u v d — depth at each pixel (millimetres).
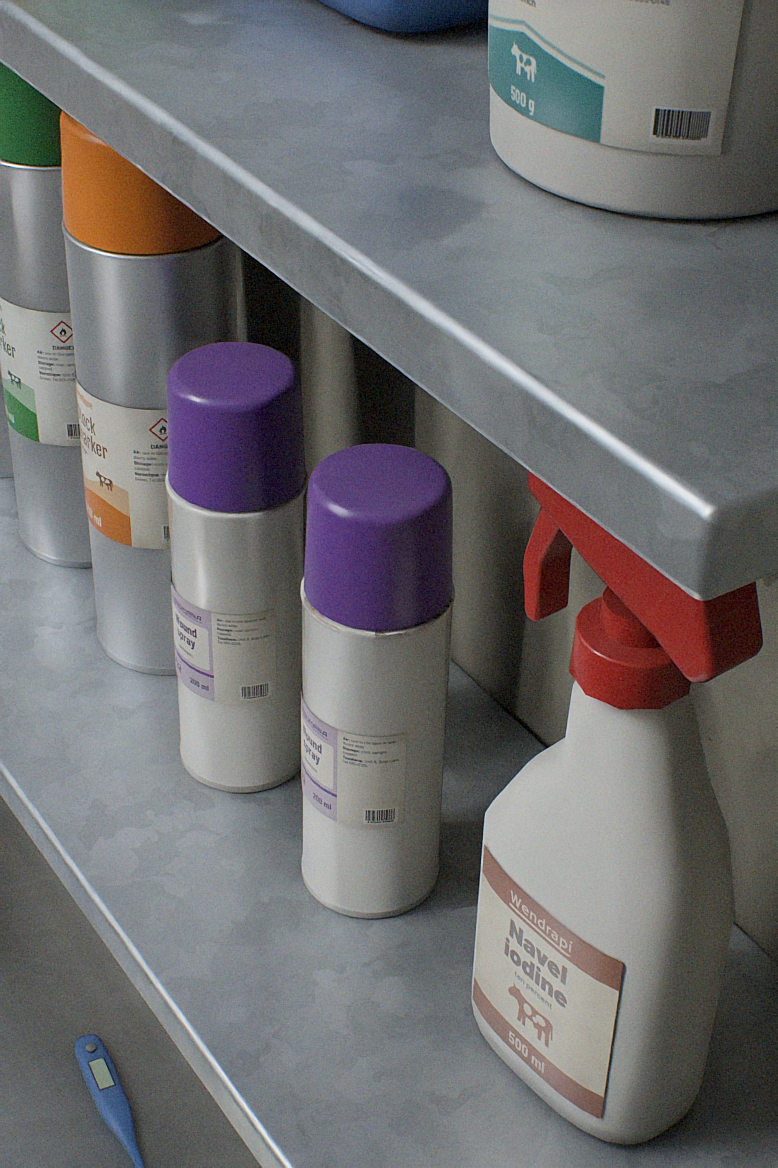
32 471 843
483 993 628
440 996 661
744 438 324
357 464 612
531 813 568
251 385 651
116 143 462
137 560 769
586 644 524
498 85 406
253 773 740
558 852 560
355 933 685
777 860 664
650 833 539
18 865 1266
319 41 478
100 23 485
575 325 356
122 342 709
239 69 461
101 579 791
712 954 566
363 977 667
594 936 559
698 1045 593
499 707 793
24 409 823
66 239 705
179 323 706
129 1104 1098
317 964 672
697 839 545
